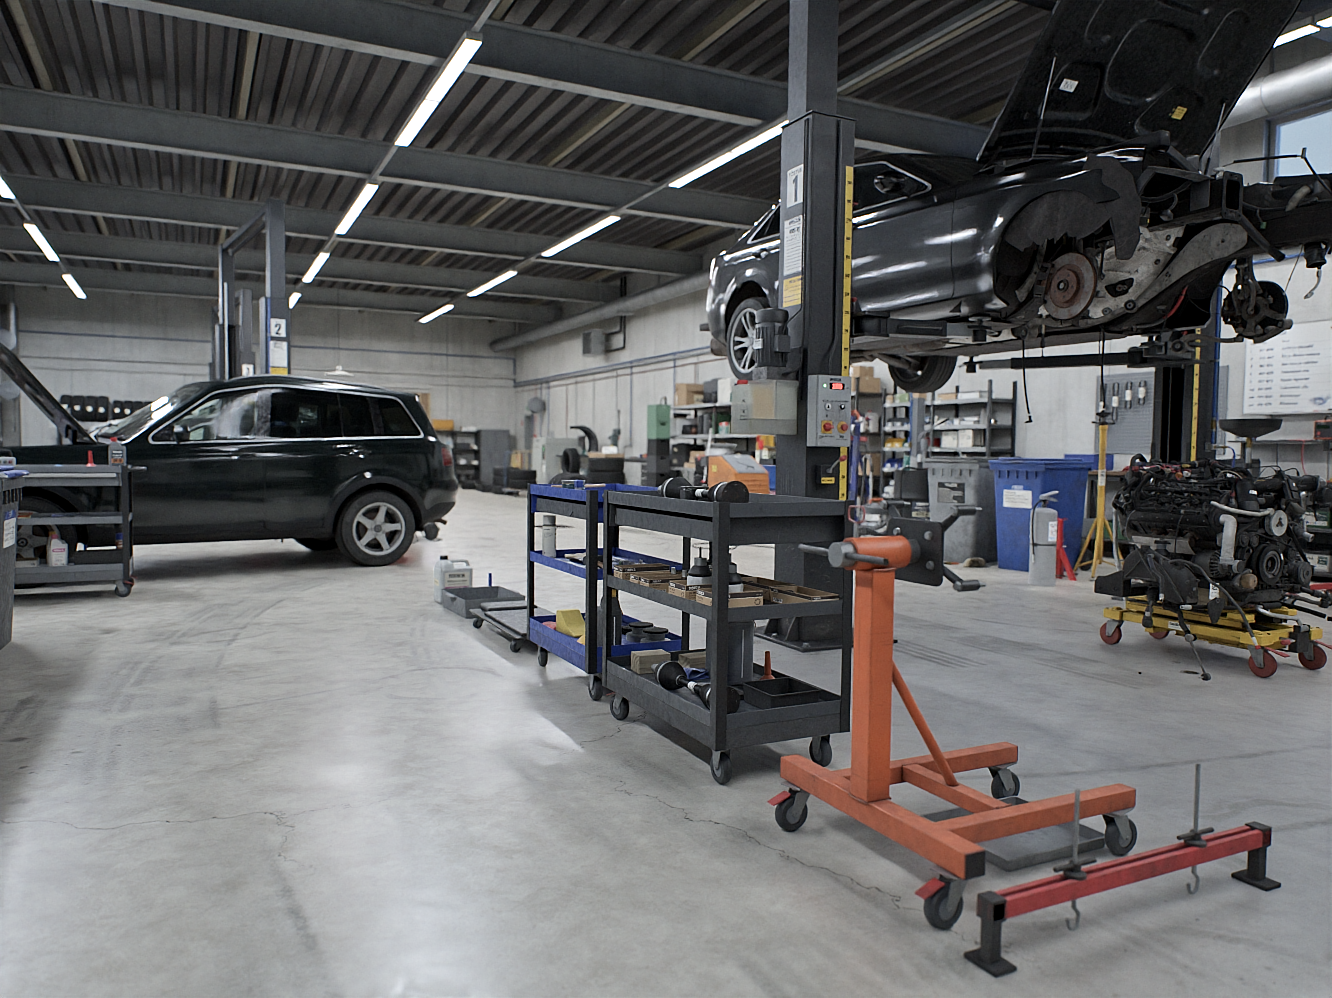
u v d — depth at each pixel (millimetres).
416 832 2604
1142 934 2095
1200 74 5484
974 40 9242
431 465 8709
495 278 18529
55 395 24225
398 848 2499
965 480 9139
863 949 2018
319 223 15529
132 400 24991
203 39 9333
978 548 9177
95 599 6461
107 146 12740
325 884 2288
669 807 2810
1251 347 9040
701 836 2600
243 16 7734
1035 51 4993
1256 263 8961
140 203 14389
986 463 9109
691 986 1870
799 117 5173
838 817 2748
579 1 8573
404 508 8549
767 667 3388
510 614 5416
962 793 2449
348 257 20395
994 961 1949
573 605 6449
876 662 2331
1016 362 7274
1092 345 10650
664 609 6330
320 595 6752
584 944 2024
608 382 22987
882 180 5674
